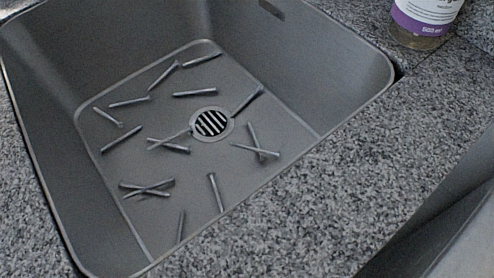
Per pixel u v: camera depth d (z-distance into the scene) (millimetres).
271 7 447
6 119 302
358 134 273
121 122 549
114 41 554
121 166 516
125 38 565
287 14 428
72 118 571
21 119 307
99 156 529
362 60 363
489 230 247
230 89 596
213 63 637
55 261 222
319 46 412
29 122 325
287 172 256
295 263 217
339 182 249
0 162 273
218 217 242
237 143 483
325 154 263
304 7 393
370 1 380
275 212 238
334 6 375
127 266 328
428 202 588
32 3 425
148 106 584
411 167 253
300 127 543
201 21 638
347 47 371
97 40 531
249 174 499
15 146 283
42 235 234
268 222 234
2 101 317
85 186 383
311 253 220
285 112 561
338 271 212
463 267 233
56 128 425
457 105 286
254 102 577
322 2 381
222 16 580
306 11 395
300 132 537
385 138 269
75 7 468
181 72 627
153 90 605
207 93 594
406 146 264
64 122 501
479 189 334
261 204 242
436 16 284
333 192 245
